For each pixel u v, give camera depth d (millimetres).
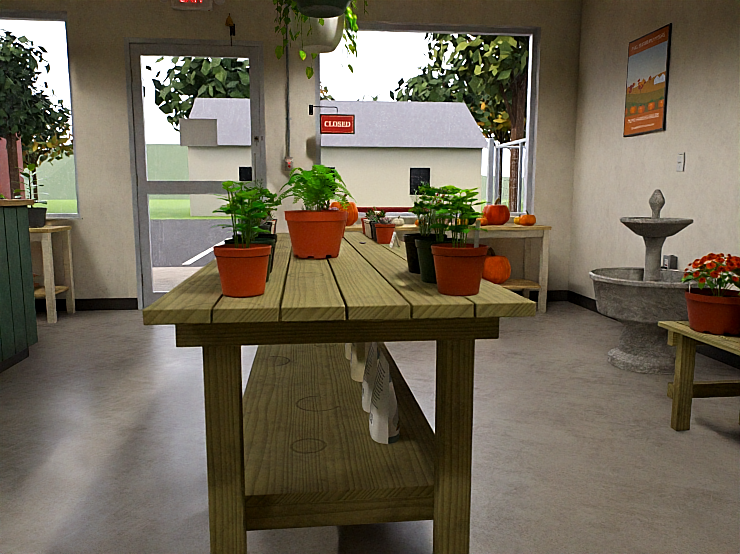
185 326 1159
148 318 1031
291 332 1184
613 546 1588
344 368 2246
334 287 1282
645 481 1950
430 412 2571
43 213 4445
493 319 1227
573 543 1602
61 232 4634
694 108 3557
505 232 4662
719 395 2412
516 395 2791
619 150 4404
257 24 4698
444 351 1230
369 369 1779
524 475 1992
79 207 4801
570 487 1910
